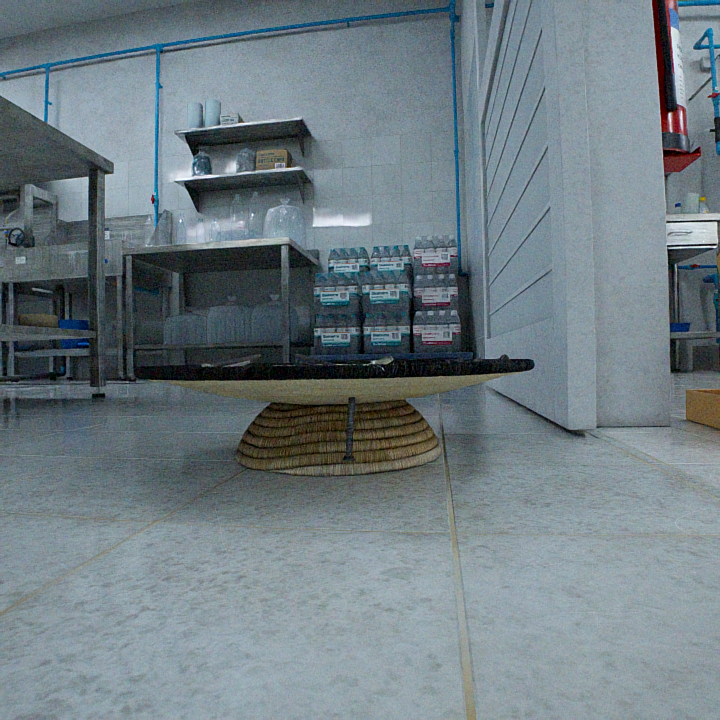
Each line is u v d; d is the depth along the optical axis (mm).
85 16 3639
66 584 241
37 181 1659
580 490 400
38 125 1293
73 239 3683
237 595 231
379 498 393
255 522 338
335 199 3410
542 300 859
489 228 1622
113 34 3658
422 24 3315
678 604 209
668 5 907
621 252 735
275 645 189
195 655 182
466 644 188
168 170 3591
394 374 373
